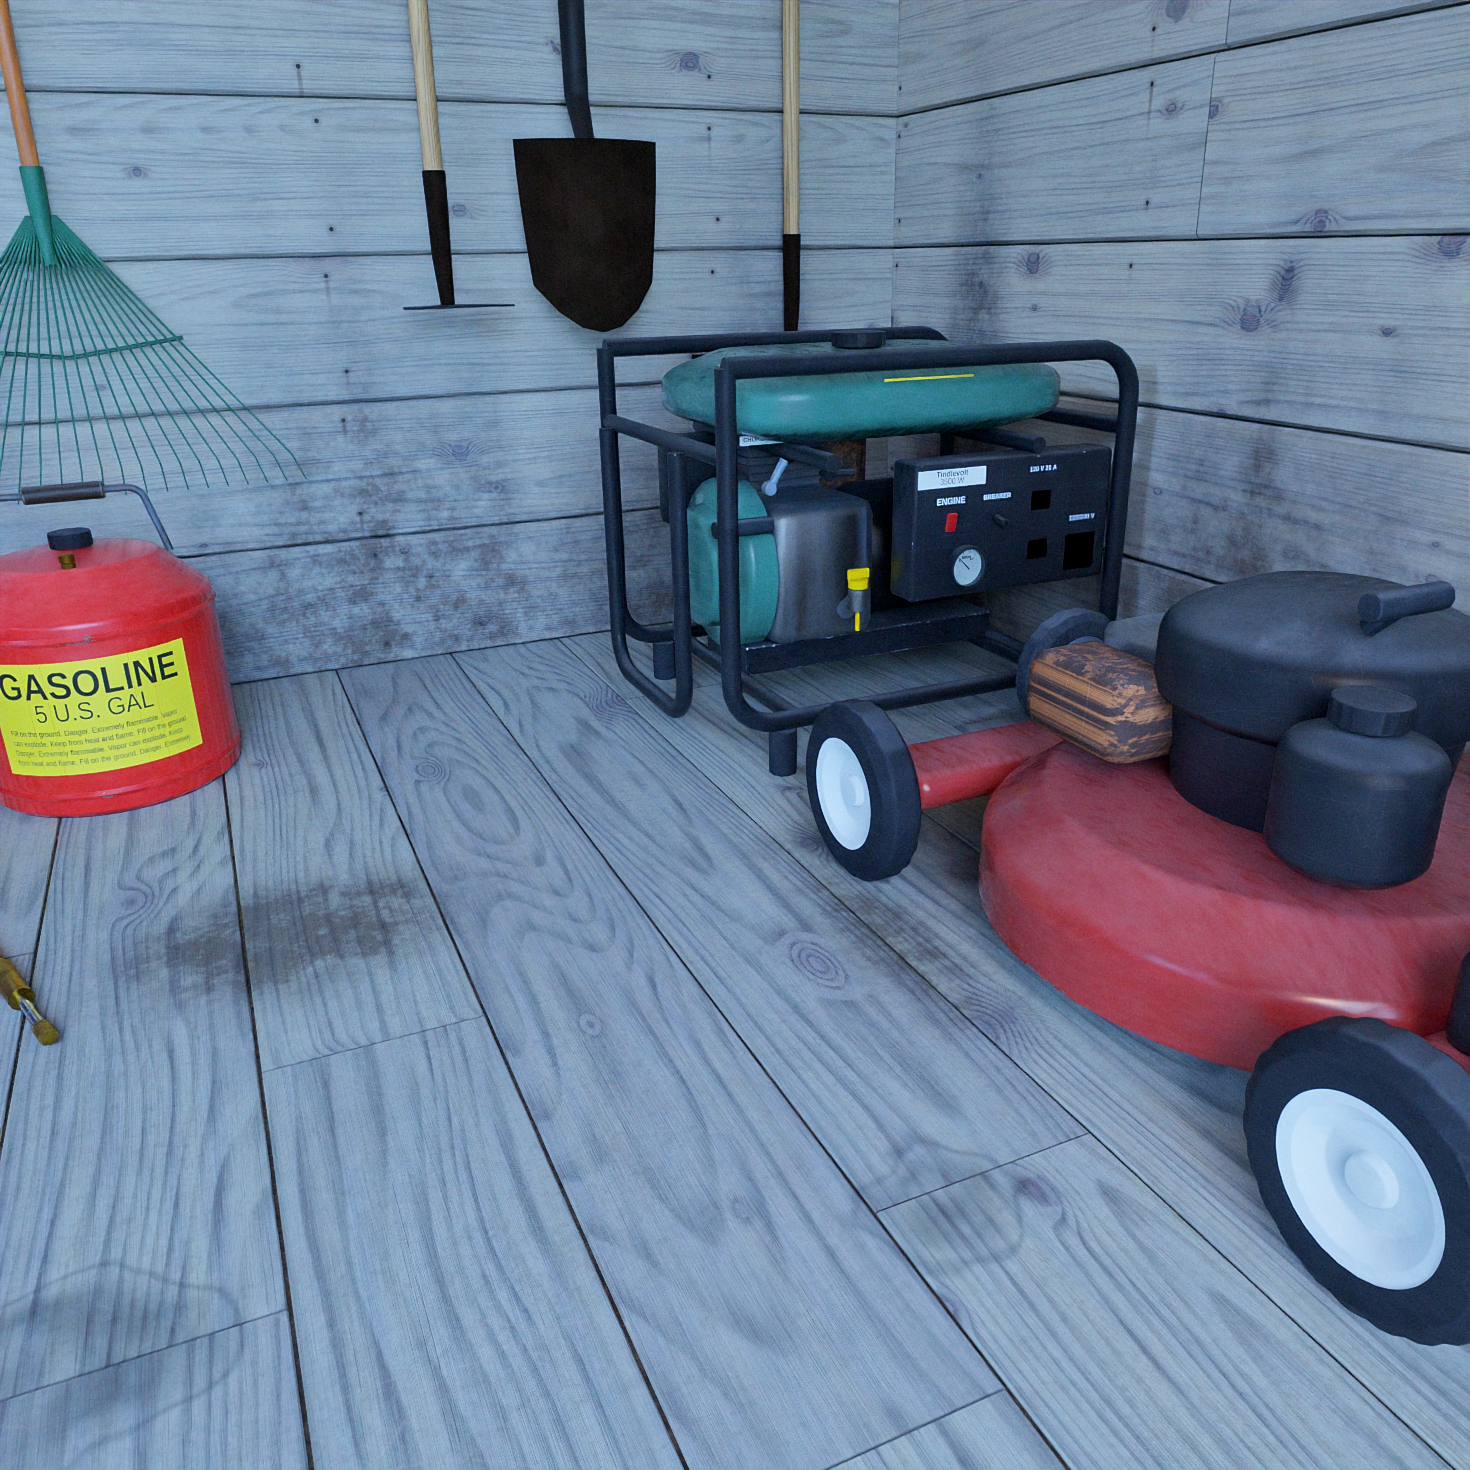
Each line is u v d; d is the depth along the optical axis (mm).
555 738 1646
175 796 1471
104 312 1631
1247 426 1453
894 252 2087
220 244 1663
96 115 1553
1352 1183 711
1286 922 861
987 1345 714
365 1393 689
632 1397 685
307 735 1670
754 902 1217
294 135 1656
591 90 1798
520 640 2046
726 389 1310
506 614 2020
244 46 1596
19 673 1350
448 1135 896
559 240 1752
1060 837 1002
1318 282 1325
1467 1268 636
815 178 1990
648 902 1220
